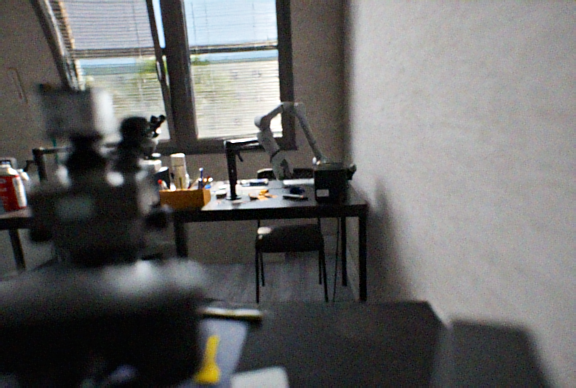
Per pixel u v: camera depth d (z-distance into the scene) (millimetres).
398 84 1131
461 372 251
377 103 1435
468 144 680
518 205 536
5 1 2481
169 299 181
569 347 483
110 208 403
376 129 1468
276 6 2355
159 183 1479
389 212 1304
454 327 302
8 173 1581
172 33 2451
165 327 181
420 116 938
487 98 609
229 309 671
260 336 584
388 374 487
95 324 179
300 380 483
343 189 1435
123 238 417
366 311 641
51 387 293
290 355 534
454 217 754
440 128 810
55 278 214
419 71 935
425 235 935
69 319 178
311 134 1773
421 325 593
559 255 470
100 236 407
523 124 519
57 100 365
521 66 525
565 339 485
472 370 251
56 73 2559
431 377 481
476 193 657
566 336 482
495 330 288
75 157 385
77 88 367
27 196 384
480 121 633
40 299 189
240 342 567
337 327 598
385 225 1375
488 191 615
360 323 606
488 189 615
